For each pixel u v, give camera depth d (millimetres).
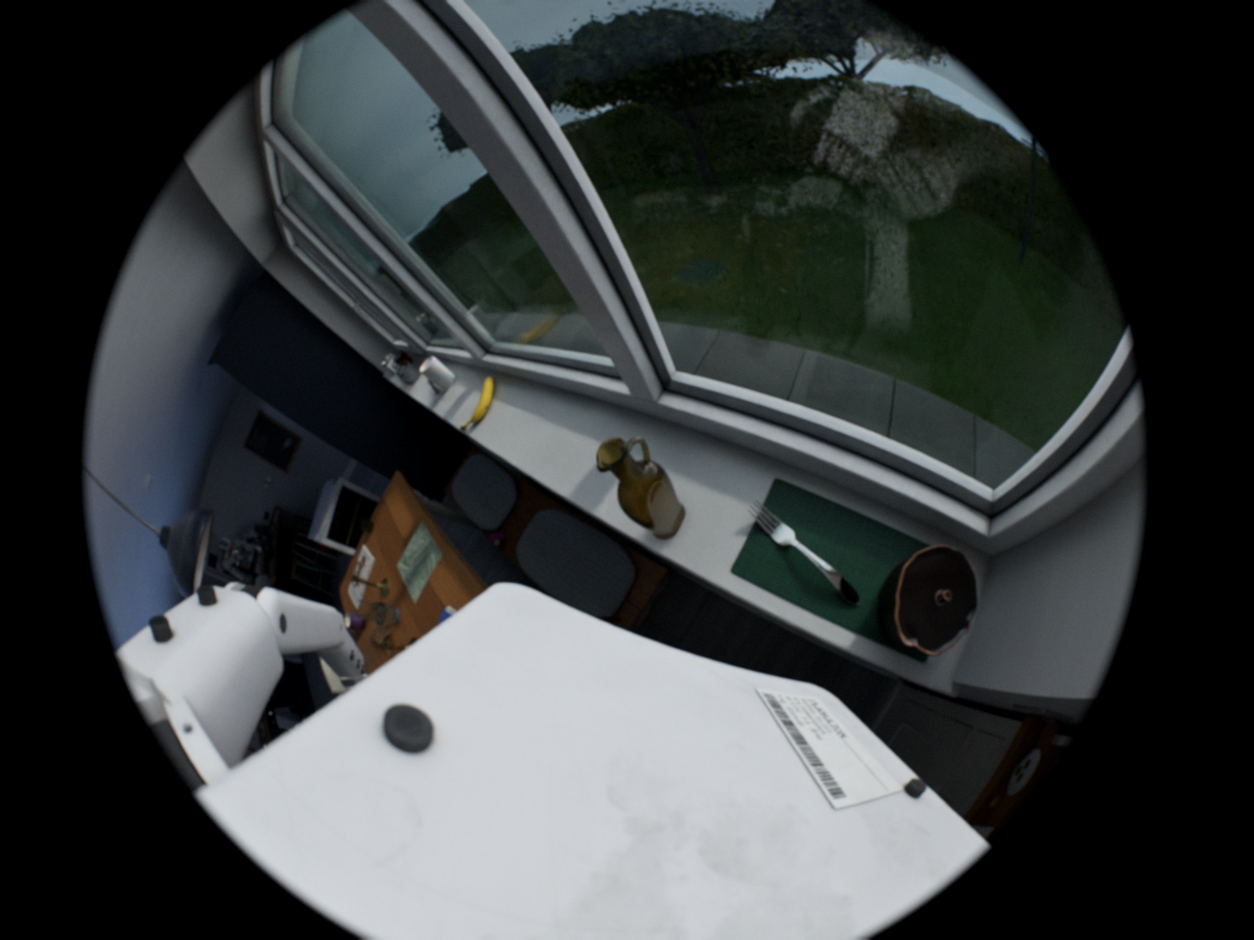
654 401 498
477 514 1378
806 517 373
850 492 359
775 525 385
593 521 1549
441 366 913
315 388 1263
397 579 1034
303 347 1108
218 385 1100
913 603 209
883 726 584
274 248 616
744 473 441
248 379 856
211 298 413
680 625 1257
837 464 340
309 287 940
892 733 503
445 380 935
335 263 692
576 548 1092
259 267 761
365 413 1598
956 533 242
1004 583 152
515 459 651
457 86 94
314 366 1211
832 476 364
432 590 926
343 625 65
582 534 1110
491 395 789
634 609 952
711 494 448
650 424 549
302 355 1120
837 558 331
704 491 455
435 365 887
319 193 274
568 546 1108
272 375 991
